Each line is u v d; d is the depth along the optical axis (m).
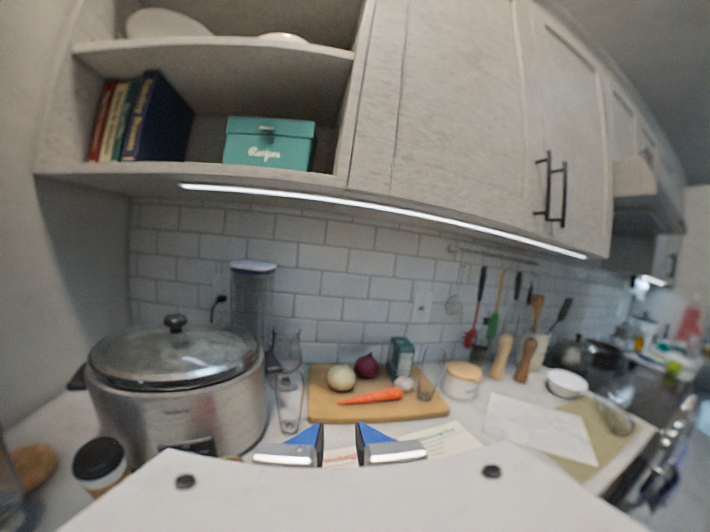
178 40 0.251
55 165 0.219
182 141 0.485
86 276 0.373
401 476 0.055
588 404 0.500
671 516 0.473
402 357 0.616
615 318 1.241
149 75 0.301
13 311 0.194
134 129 0.316
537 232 0.462
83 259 0.360
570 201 0.496
